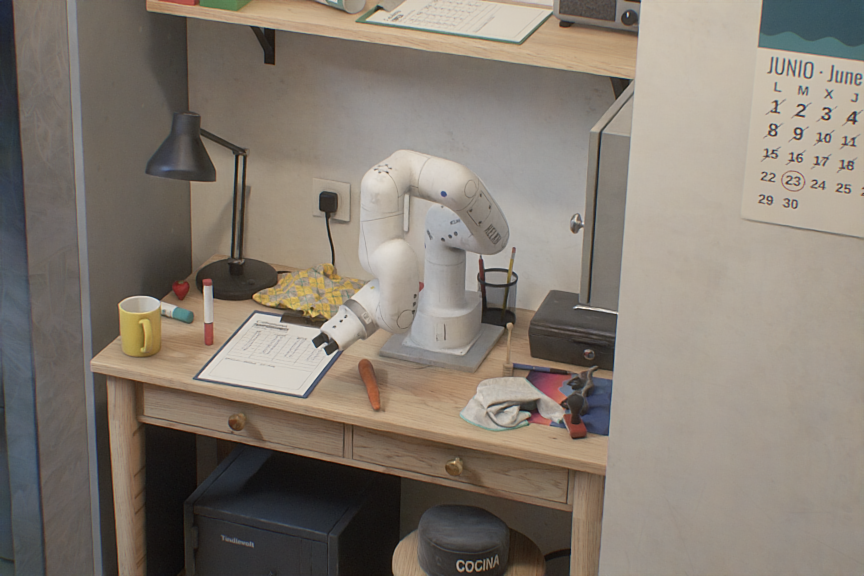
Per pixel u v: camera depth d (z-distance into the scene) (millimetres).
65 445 2351
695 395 3226
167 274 4262
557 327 3877
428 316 3887
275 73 4124
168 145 3822
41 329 2249
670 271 3157
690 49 3006
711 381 3207
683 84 3031
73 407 2354
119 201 3994
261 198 4252
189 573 4166
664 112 3059
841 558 3248
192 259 4372
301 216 4235
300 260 4277
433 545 3752
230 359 3875
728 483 3267
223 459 4460
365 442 3759
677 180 3094
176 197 4240
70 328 2314
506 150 4011
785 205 3046
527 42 3642
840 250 3046
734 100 3013
